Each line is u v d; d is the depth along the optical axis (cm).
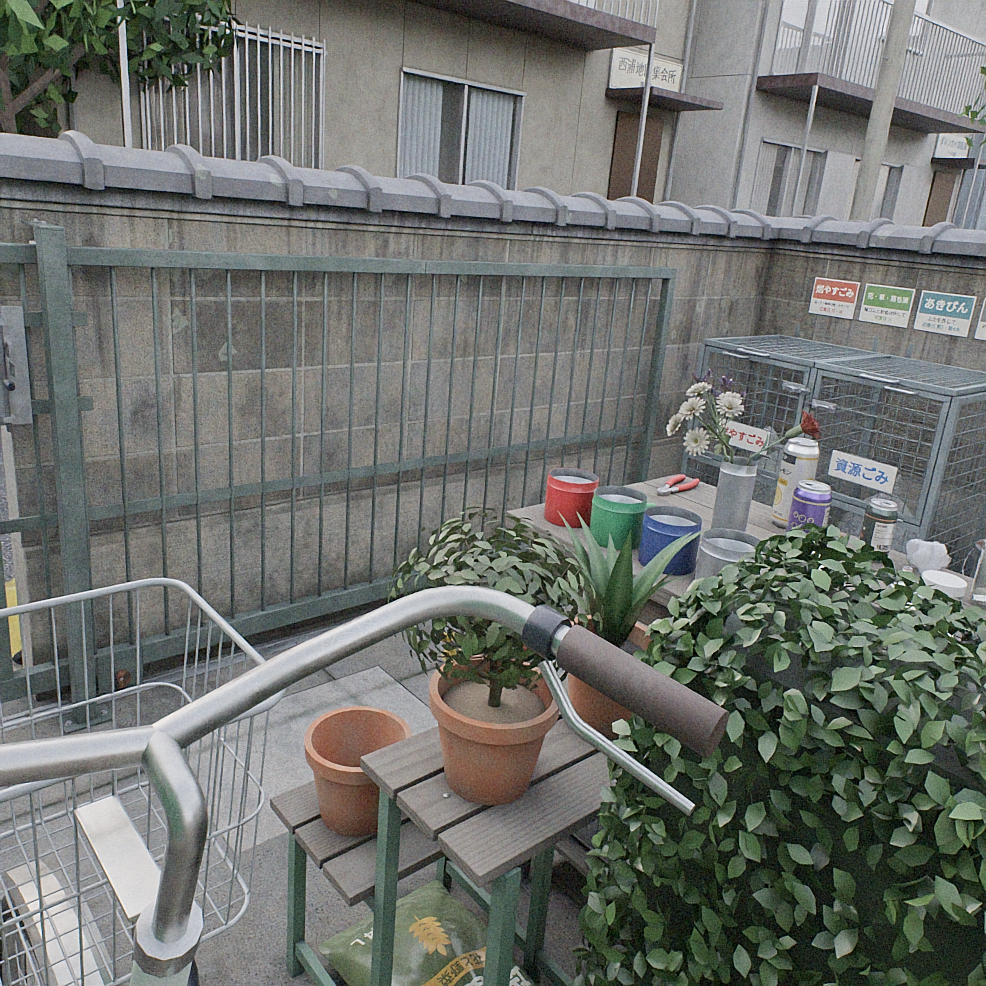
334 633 58.5
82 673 222.0
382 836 125.8
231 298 239.3
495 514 330.7
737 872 79.9
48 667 226.0
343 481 280.9
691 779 87.1
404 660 270.5
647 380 371.3
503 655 98.4
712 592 82.0
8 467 220.6
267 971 160.7
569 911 180.3
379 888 128.7
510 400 320.8
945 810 63.8
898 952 67.0
